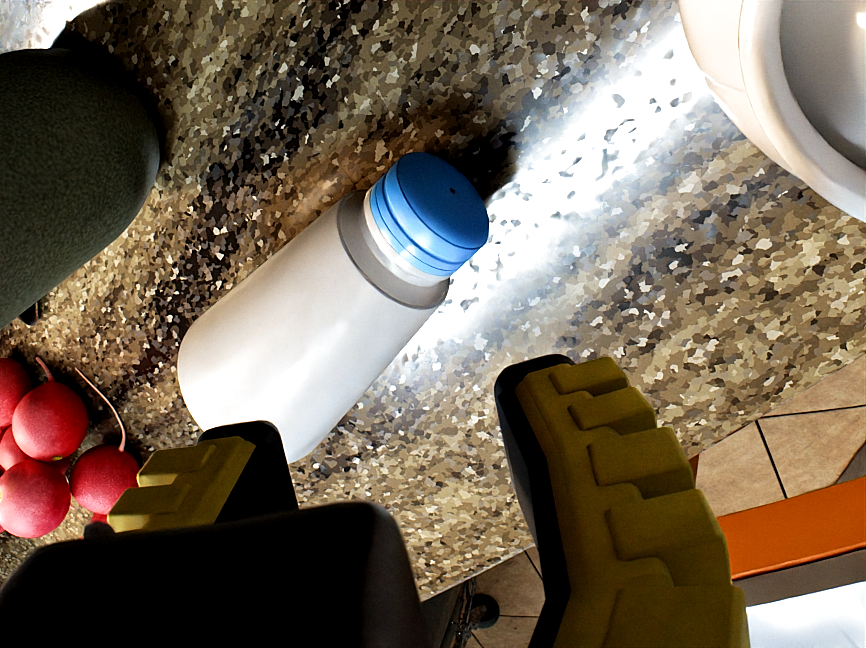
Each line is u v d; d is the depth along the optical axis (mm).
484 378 306
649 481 96
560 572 84
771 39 112
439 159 263
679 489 96
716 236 250
